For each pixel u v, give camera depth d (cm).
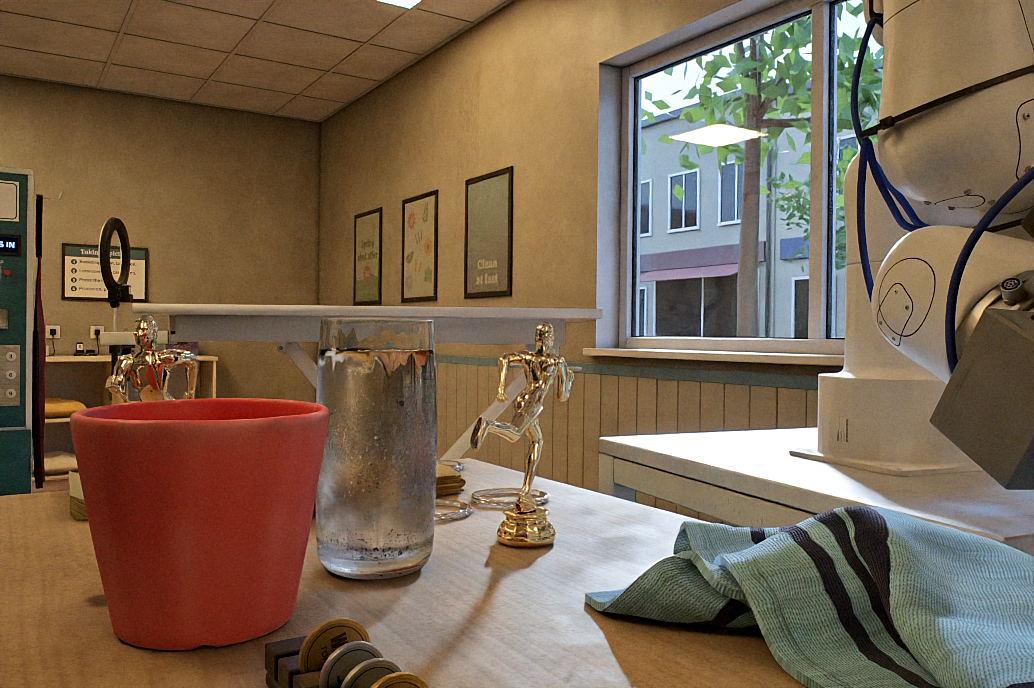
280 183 623.3
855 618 33.2
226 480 32.0
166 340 197.0
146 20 432.6
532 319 195.2
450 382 454.3
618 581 43.2
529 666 31.9
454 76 453.7
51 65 506.8
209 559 32.3
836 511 37.1
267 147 617.5
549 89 376.0
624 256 349.8
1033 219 33.5
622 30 332.4
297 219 630.9
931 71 42.9
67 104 544.1
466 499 64.4
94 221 554.2
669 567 36.4
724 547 44.2
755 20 289.8
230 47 473.5
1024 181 37.9
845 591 33.9
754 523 63.0
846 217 71.7
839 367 246.3
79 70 516.5
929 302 41.8
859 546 35.3
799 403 257.8
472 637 34.9
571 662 32.4
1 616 36.5
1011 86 41.6
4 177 241.9
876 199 68.2
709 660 32.7
